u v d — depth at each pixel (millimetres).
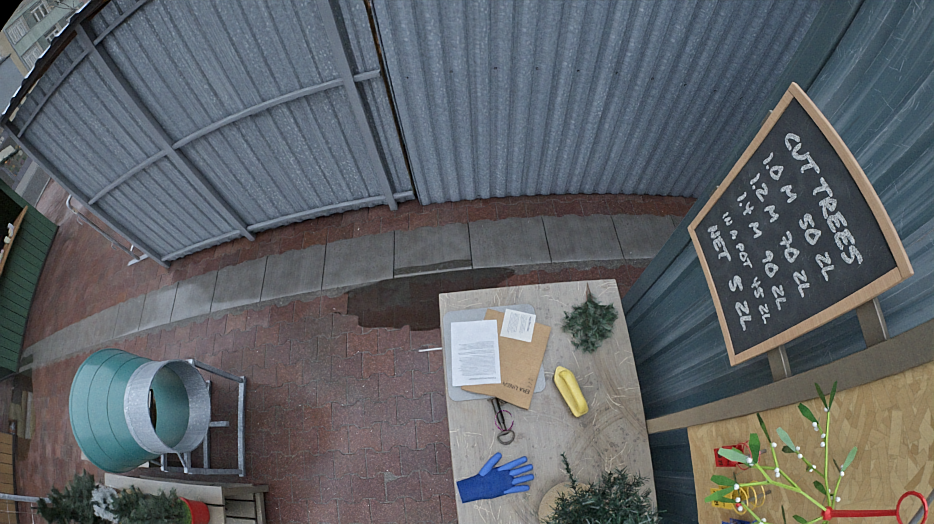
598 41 1159
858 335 442
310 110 1377
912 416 218
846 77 275
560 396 1068
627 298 1547
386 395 1920
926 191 216
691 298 1071
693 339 1090
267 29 862
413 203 2277
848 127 336
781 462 479
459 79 1353
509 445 1028
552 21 1065
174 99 957
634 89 1436
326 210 2131
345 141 1643
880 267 258
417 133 1667
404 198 2216
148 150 1154
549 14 1032
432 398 1921
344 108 1435
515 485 997
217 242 2157
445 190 2164
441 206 2267
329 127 1529
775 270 471
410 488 1787
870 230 262
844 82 286
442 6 969
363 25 1008
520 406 1038
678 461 1240
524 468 994
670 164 1988
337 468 1806
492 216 2243
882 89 215
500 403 1043
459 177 2061
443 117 1574
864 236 274
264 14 781
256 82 1110
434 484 1795
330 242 2195
